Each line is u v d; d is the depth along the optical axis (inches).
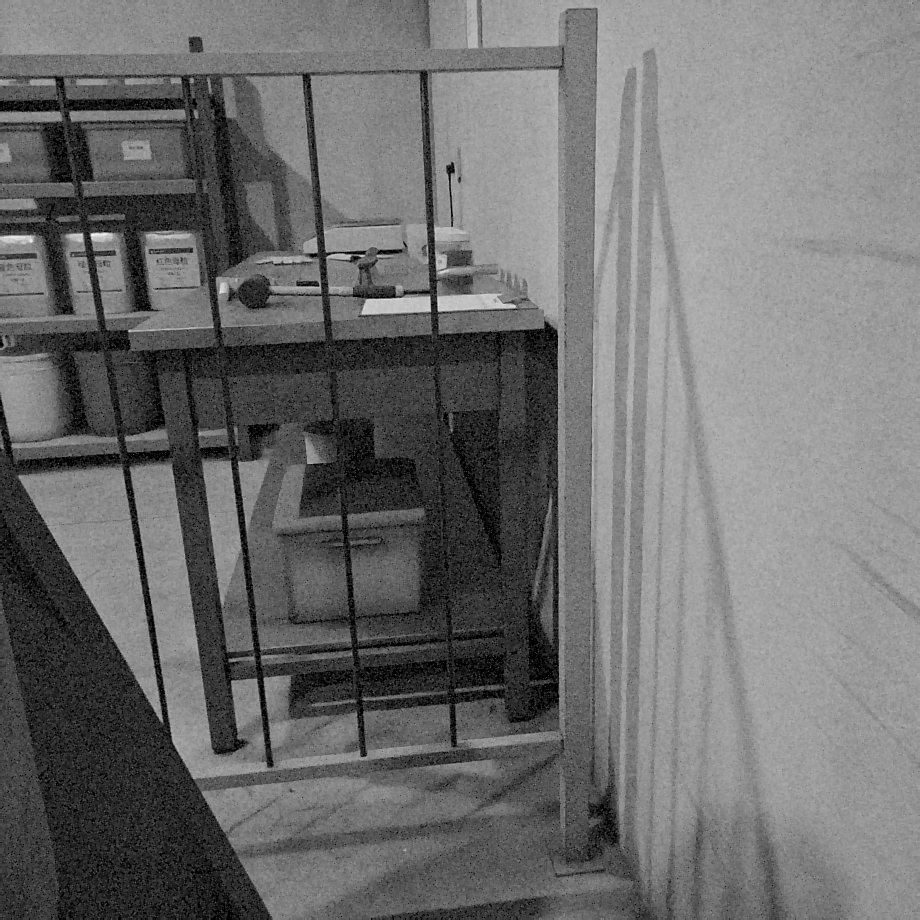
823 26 26.00
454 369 60.69
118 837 33.70
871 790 26.26
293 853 56.92
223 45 140.51
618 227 47.26
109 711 32.07
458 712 71.26
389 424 129.85
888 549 24.41
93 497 126.79
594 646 59.37
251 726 70.56
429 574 78.55
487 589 75.18
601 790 60.45
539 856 55.82
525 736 52.91
